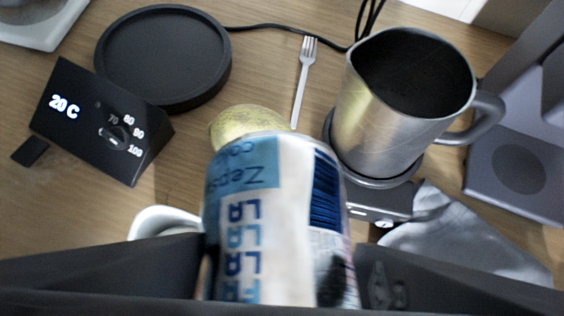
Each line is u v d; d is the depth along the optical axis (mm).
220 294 115
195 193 375
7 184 363
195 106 415
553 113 284
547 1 461
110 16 478
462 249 363
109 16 478
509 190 389
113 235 348
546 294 52
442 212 384
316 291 117
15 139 386
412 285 77
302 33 487
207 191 150
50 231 345
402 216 333
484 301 51
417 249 353
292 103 437
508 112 401
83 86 375
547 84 302
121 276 59
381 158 300
